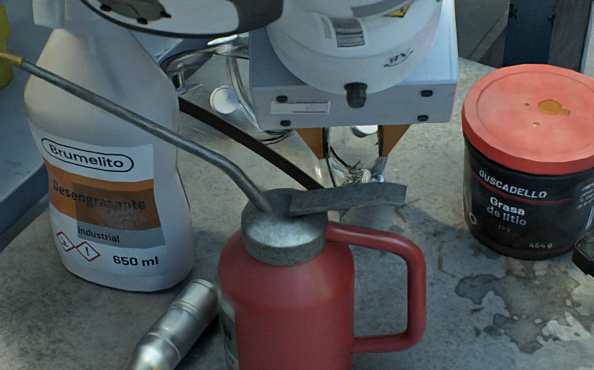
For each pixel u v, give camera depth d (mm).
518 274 779
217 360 728
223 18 491
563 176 729
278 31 550
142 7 494
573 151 726
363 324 748
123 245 740
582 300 761
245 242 647
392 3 490
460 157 867
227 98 882
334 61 542
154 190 717
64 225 750
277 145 880
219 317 754
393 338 699
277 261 637
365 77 559
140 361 697
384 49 533
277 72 613
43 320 754
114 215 726
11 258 796
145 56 679
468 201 793
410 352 731
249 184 634
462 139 882
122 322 752
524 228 765
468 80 936
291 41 544
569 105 761
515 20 973
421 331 686
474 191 776
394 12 505
